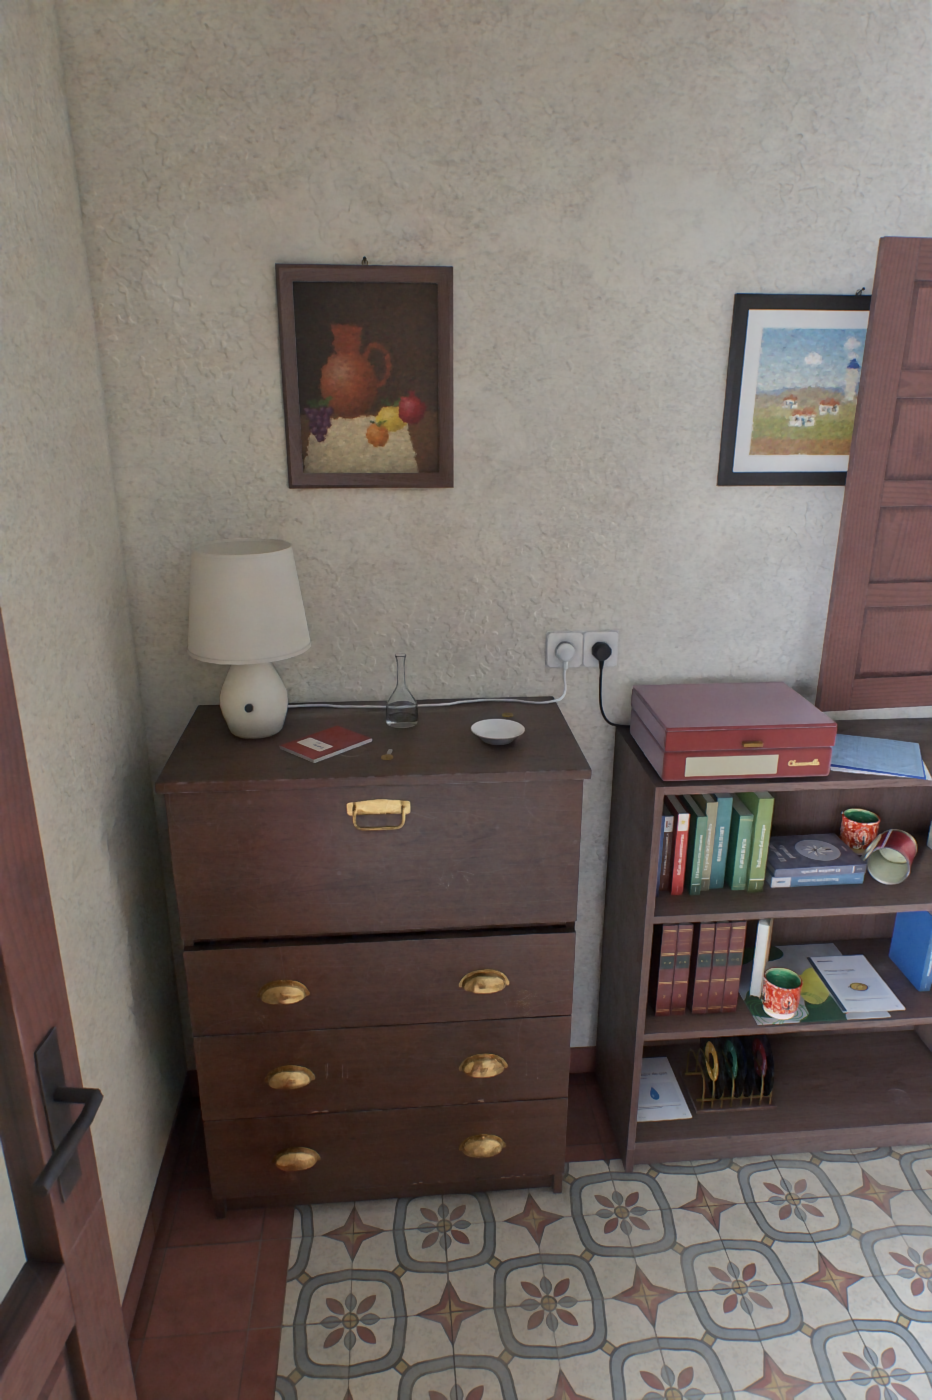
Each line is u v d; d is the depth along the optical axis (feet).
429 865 5.850
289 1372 5.726
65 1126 3.263
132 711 6.450
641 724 6.555
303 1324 6.019
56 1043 3.182
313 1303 6.151
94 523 5.721
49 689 4.895
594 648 6.783
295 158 5.636
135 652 6.566
